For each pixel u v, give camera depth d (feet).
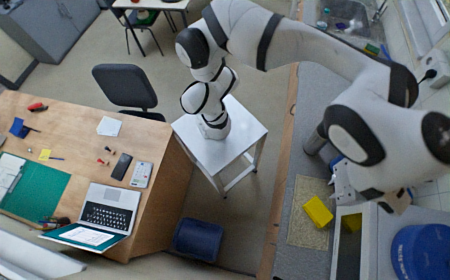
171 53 8.323
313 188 2.891
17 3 6.332
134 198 3.411
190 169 5.889
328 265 2.445
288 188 2.920
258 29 1.102
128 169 3.697
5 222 3.044
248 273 4.837
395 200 1.036
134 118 4.173
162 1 5.990
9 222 3.114
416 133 0.699
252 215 5.533
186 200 5.766
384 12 4.442
